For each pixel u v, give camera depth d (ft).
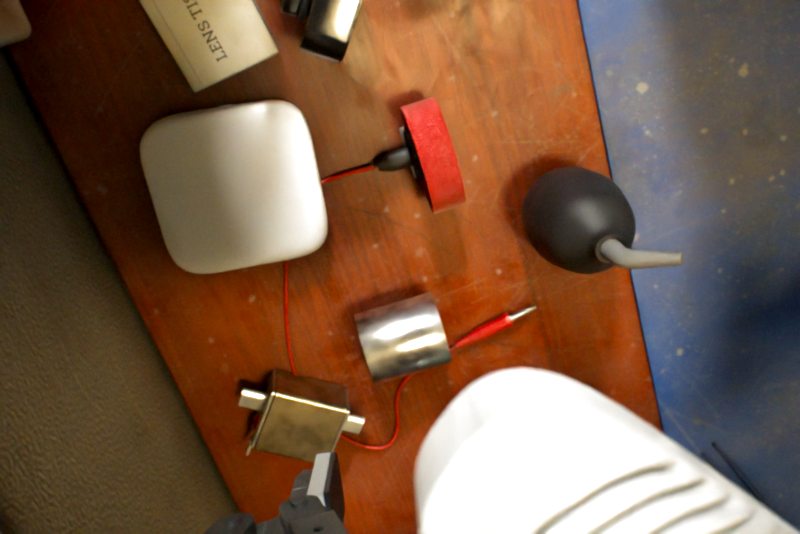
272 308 1.566
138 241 1.475
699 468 0.268
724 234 1.640
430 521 0.251
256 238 1.423
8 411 0.970
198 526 1.497
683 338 1.725
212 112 1.343
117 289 1.497
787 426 1.865
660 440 0.271
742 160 1.581
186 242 1.408
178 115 1.373
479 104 1.468
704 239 1.638
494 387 0.279
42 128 1.399
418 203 1.526
